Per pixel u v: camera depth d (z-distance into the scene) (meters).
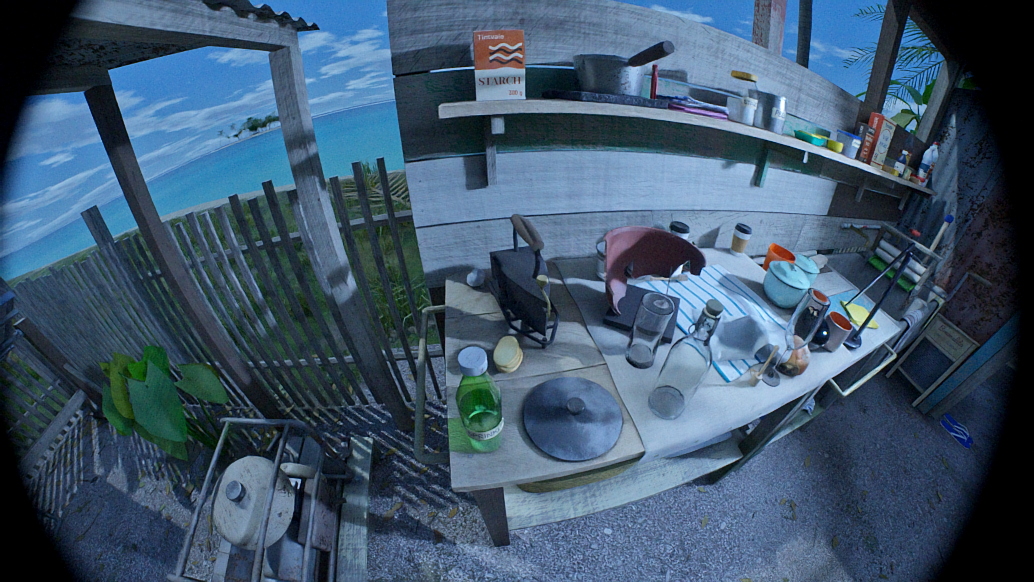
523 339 0.668
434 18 0.505
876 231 1.119
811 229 1.015
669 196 0.849
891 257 0.912
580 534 0.957
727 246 0.998
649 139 0.737
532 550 0.921
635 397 0.521
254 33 0.342
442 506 1.069
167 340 1.008
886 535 0.546
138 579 0.494
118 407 0.615
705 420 0.466
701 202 0.873
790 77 0.612
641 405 0.505
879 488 0.714
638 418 0.491
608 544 0.911
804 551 0.663
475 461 0.452
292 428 1.314
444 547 0.932
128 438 1.020
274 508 0.578
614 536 0.934
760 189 0.865
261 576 0.651
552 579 0.824
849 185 0.890
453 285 0.836
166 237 0.672
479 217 0.815
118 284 0.801
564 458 0.444
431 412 1.438
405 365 1.681
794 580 0.590
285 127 0.573
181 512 0.808
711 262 0.878
